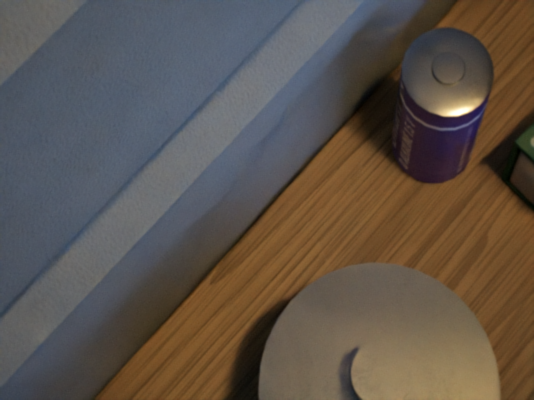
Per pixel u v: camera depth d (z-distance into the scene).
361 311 0.381
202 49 0.314
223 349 0.430
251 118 0.381
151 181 0.364
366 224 0.445
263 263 0.441
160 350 0.431
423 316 0.379
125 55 0.282
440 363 0.373
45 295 0.353
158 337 0.433
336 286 0.385
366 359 0.359
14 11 0.243
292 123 0.415
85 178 0.306
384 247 0.441
